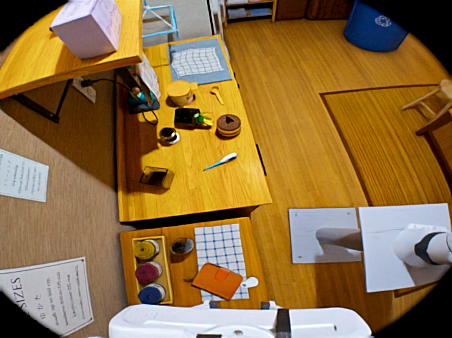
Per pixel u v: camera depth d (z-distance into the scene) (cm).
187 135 86.1
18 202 38.3
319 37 207.7
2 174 35.9
